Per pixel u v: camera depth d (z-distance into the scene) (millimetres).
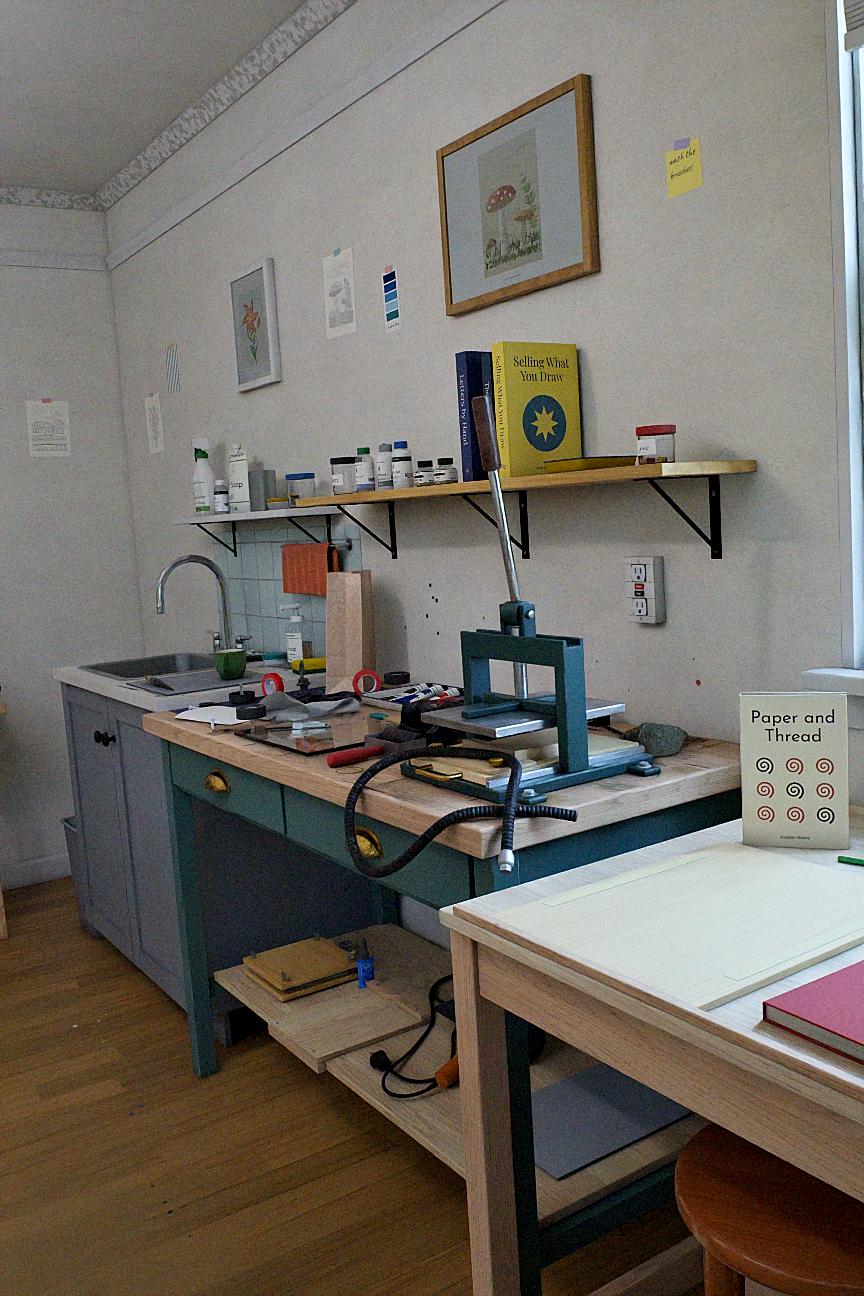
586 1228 1632
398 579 2690
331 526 2930
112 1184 2172
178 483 3799
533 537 2243
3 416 3947
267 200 3017
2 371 3935
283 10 2667
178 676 2919
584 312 2040
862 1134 885
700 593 1888
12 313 3939
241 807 2166
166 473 3881
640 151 1877
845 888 1283
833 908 1224
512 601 1702
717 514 1832
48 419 4035
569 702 1611
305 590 2977
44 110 3193
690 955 1124
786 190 1646
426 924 2777
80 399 4094
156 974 2889
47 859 4131
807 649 1718
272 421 3149
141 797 2835
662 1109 1871
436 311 2426
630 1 1852
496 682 2407
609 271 1974
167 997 3040
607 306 1989
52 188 3926
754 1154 1195
